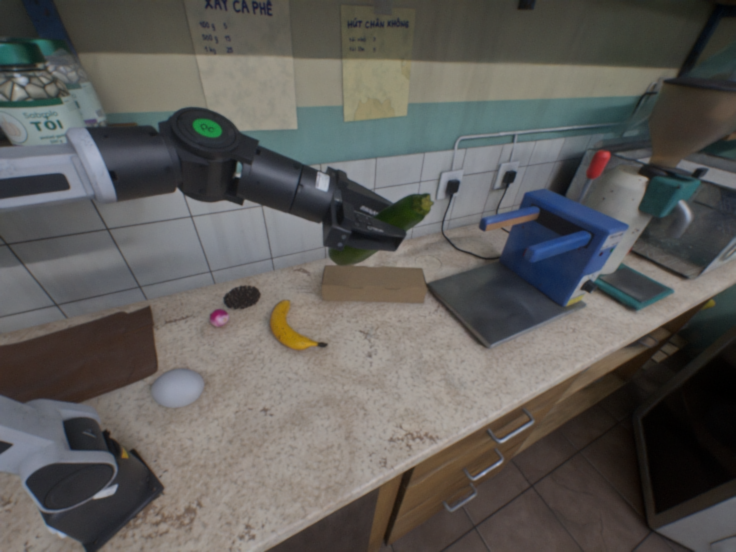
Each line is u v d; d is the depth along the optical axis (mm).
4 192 205
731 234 776
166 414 511
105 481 343
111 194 244
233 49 539
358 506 536
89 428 354
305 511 416
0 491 418
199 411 517
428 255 928
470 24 701
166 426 495
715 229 800
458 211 1030
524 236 771
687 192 679
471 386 579
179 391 489
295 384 566
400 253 929
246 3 513
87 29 454
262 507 417
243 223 720
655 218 905
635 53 990
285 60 582
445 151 862
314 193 319
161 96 534
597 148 1011
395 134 776
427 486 709
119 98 512
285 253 819
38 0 405
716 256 812
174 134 264
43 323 650
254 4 518
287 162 311
